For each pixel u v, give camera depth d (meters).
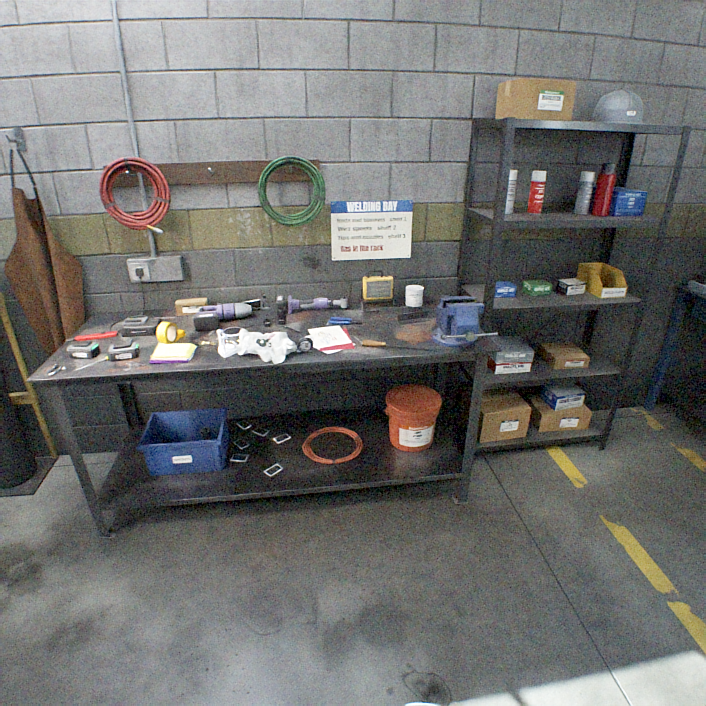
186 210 2.163
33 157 1.959
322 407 2.754
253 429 2.572
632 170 2.376
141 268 2.182
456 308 1.801
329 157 2.148
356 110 2.074
